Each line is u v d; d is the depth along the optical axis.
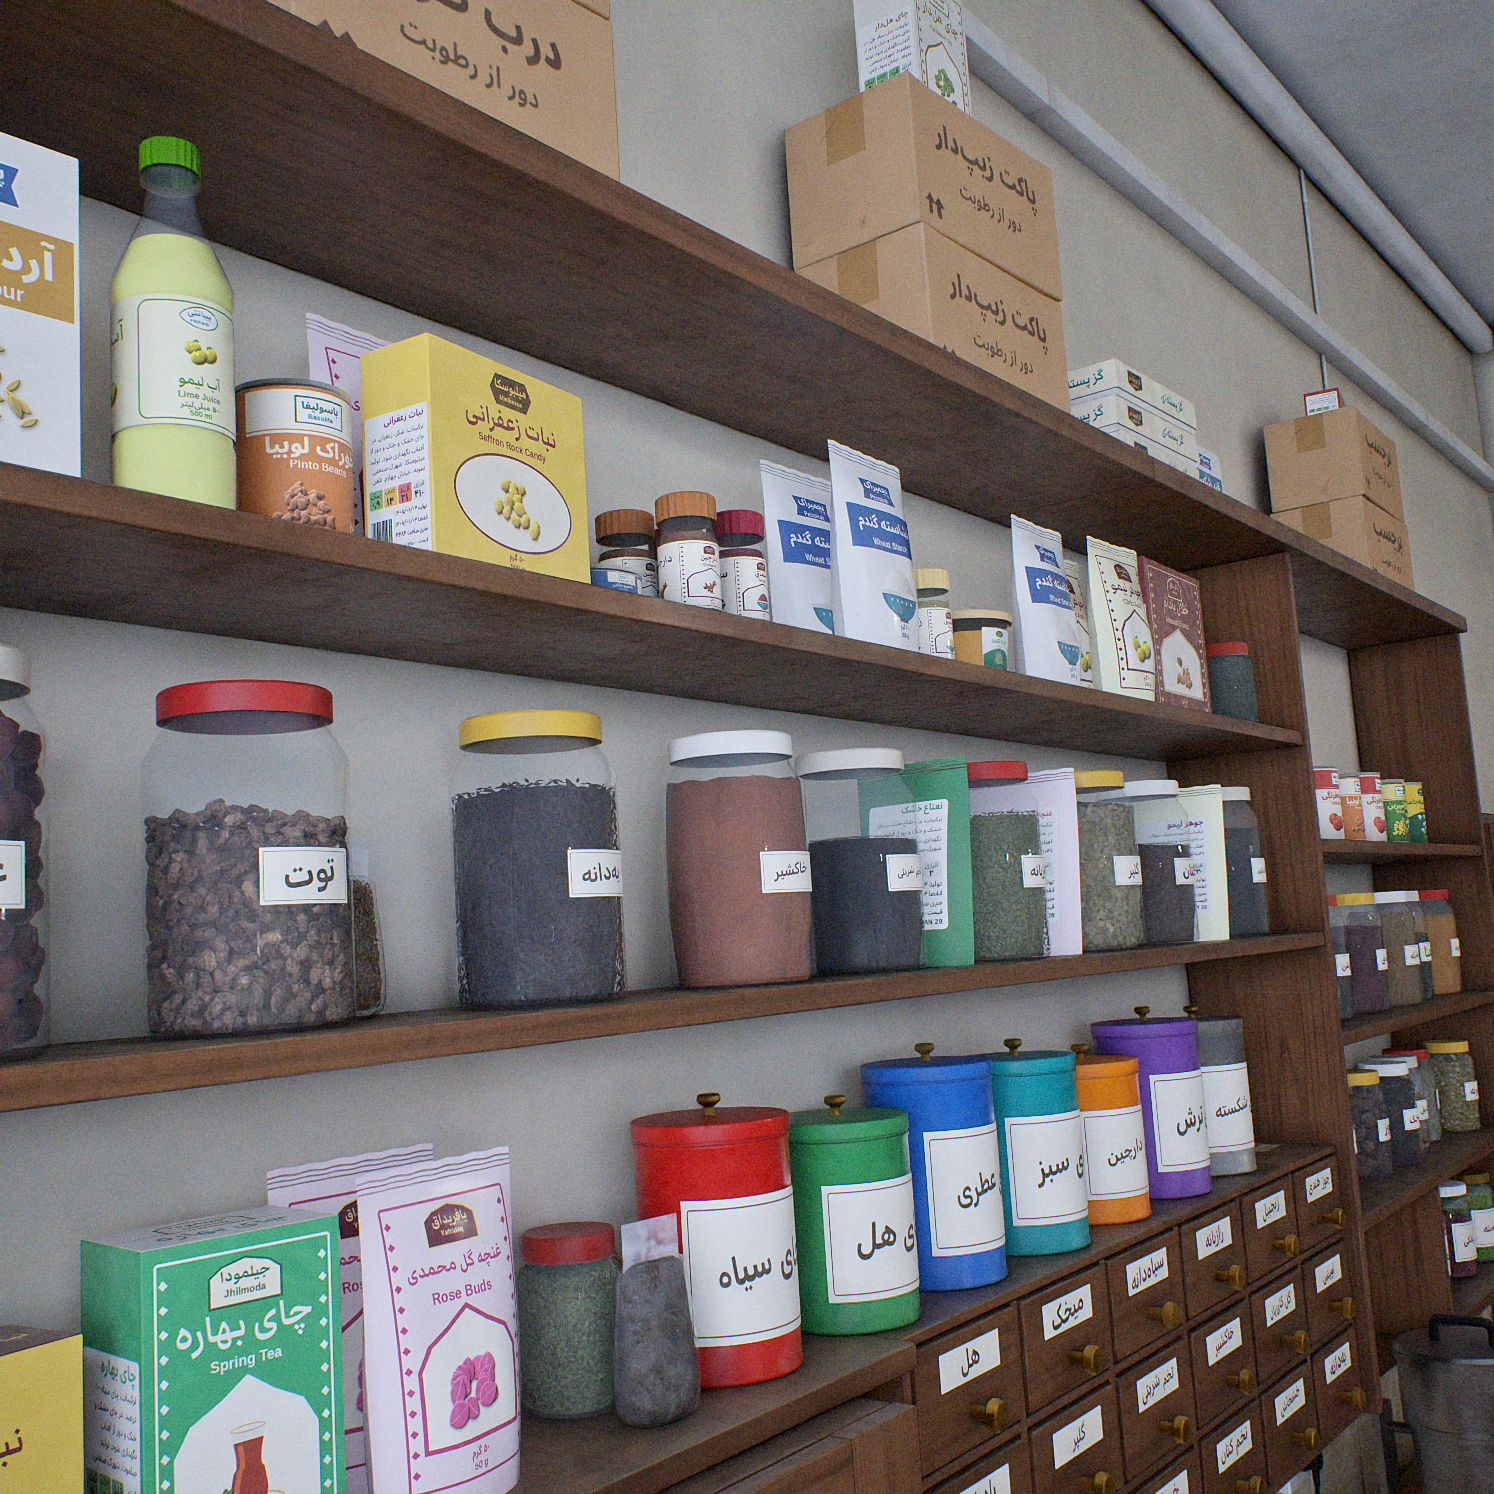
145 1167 0.961
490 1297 0.961
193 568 0.870
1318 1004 2.158
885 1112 1.345
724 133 1.608
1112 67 2.512
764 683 1.379
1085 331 2.288
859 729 1.667
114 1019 0.958
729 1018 1.106
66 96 0.897
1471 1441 2.128
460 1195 0.973
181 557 0.846
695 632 1.135
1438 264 3.987
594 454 1.382
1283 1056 2.183
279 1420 0.839
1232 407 2.767
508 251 1.129
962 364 1.474
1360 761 3.098
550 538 1.071
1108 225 2.412
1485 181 3.540
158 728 1.007
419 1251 0.932
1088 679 1.880
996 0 2.187
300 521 0.930
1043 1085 1.555
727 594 1.265
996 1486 1.326
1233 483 2.719
